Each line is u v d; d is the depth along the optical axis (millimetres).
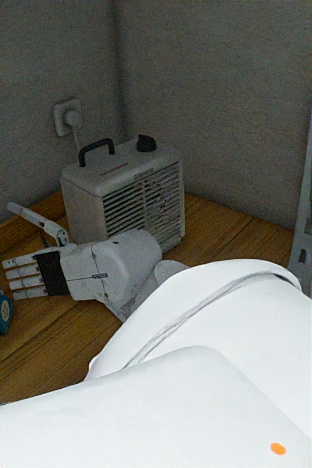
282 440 80
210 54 866
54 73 901
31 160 945
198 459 67
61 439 63
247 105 877
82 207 743
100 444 64
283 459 73
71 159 1047
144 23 929
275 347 106
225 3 769
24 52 811
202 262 877
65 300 803
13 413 69
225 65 858
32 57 834
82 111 1017
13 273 693
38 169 972
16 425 64
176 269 548
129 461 61
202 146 1019
